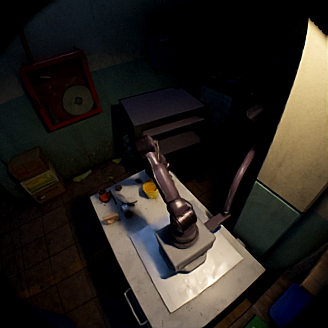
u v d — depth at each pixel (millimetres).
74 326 1185
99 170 2527
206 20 2224
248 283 739
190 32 2215
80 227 1906
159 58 2055
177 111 1453
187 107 1489
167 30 2042
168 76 2437
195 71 2637
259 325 606
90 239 1801
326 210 498
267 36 2774
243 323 631
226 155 2554
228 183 2194
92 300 1391
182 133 1879
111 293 1431
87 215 2012
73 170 2443
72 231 1875
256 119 679
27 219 2005
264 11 2629
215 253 841
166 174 606
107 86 2059
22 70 1338
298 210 547
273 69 2625
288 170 514
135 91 2297
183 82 2636
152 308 701
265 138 743
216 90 2583
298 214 545
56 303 1362
